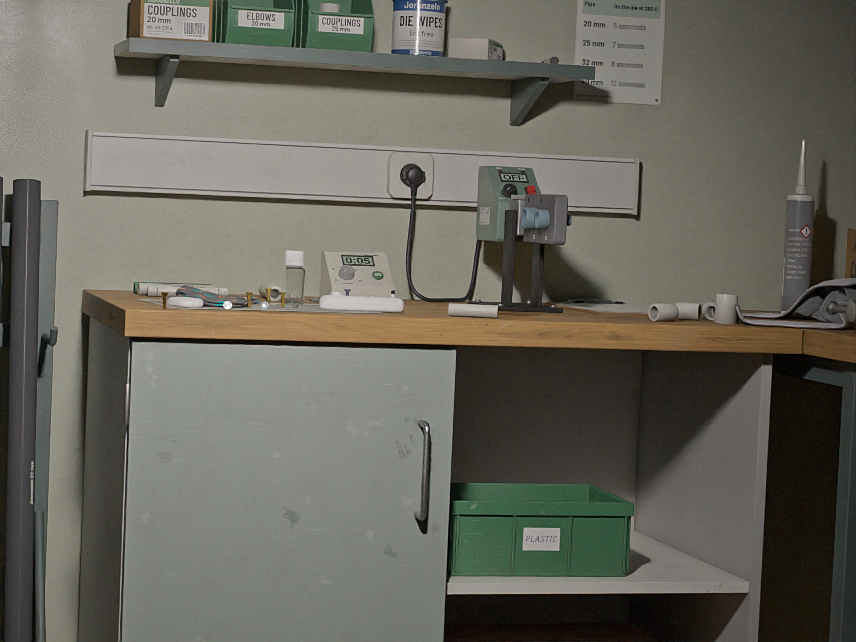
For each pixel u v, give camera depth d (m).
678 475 3.730
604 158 3.864
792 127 3.995
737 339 3.345
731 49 3.954
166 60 3.557
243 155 3.692
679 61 3.929
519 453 3.865
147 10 3.512
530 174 3.660
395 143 3.801
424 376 3.237
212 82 3.710
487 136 3.844
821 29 3.998
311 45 3.575
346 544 3.222
